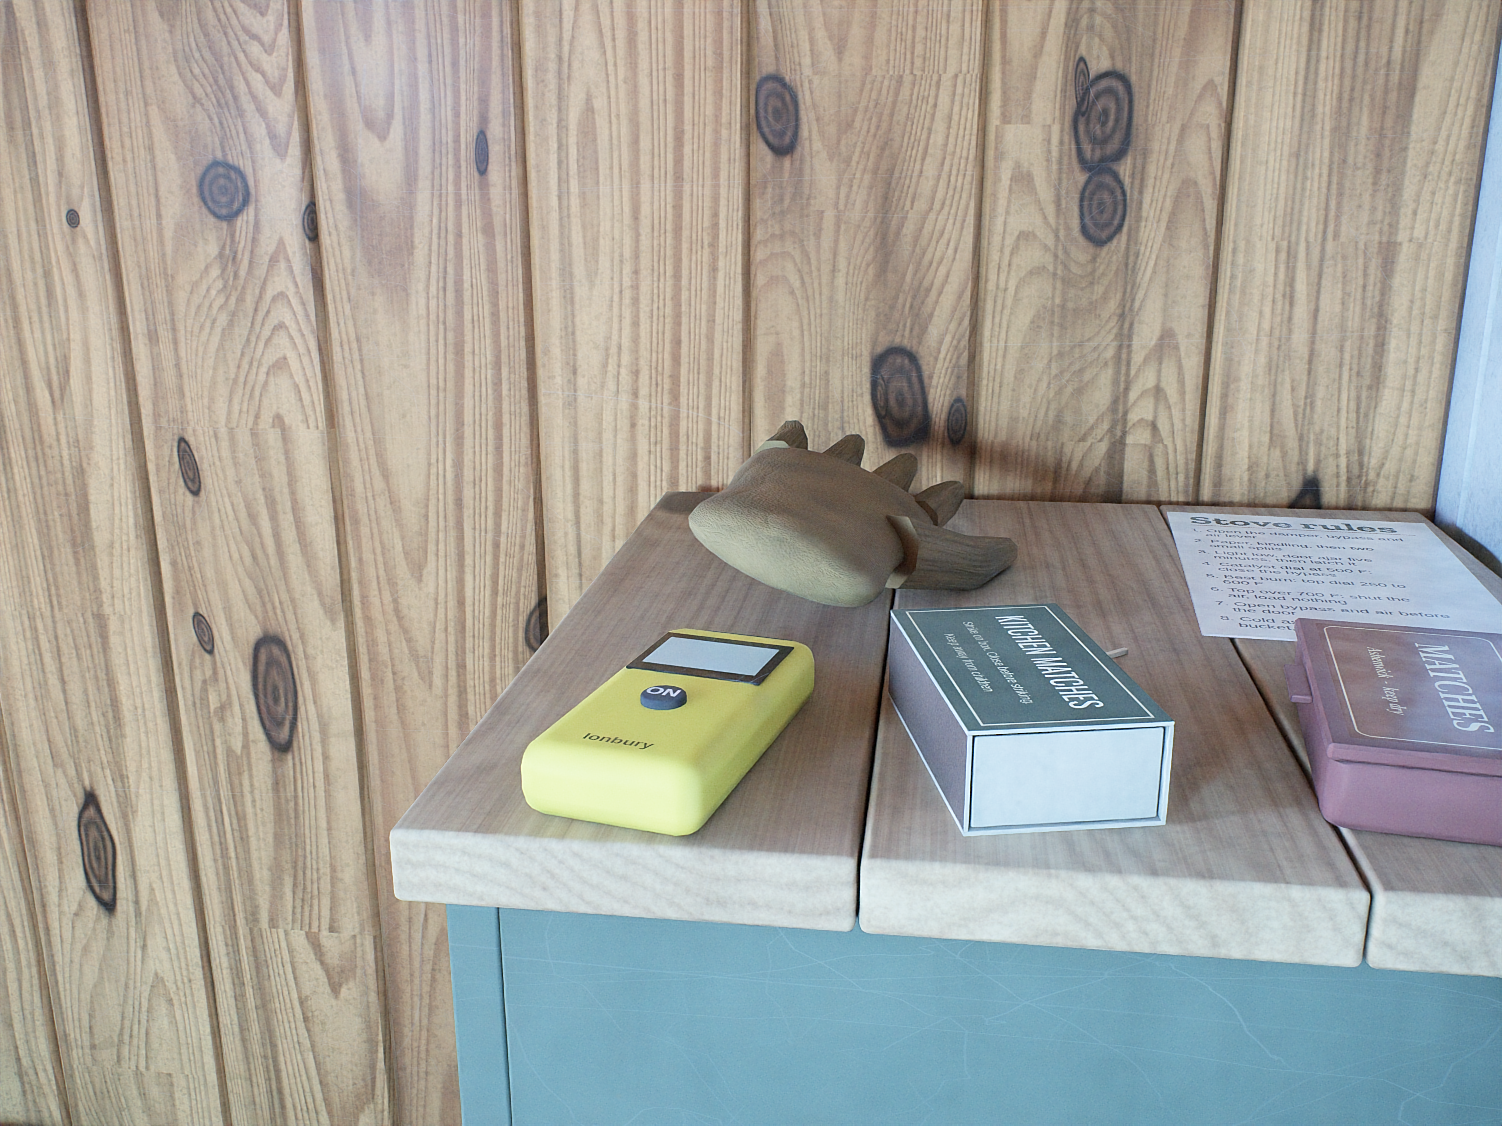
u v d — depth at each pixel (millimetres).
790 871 434
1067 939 427
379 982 1061
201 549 976
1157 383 854
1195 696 554
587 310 891
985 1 809
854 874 432
